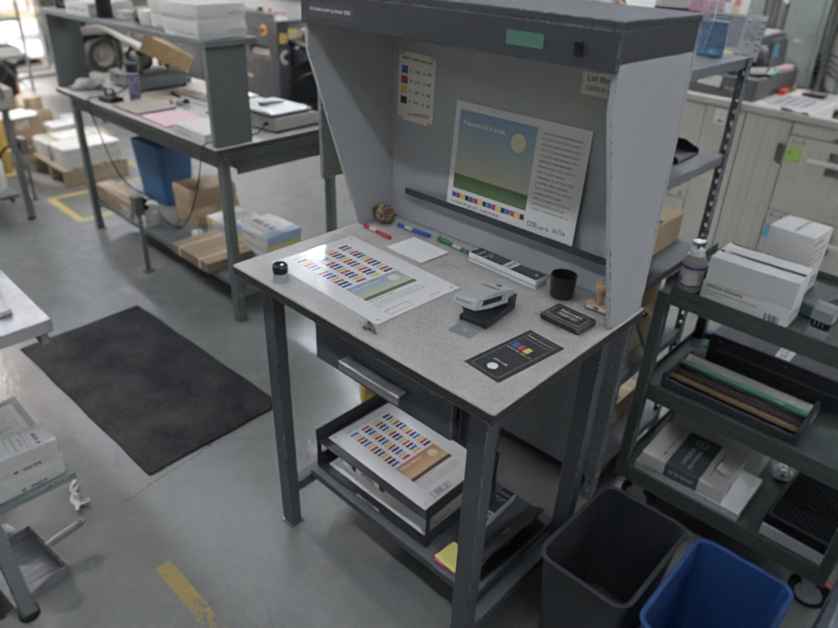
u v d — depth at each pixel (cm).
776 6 523.0
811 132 344.9
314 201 486.6
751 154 370.1
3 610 188.6
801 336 168.2
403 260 182.3
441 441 214.1
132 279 371.5
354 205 199.3
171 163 403.9
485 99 172.0
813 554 190.7
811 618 195.6
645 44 116.5
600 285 157.3
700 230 225.3
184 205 387.5
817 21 495.0
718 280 180.0
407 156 198.9
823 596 193.1
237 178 526.1
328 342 164.4
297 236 353.0
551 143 162.2
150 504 227.6
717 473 212.0
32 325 154.8
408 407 150.3
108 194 408.5
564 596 168.0
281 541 216.0
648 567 188.6
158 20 295.5
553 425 236.4
